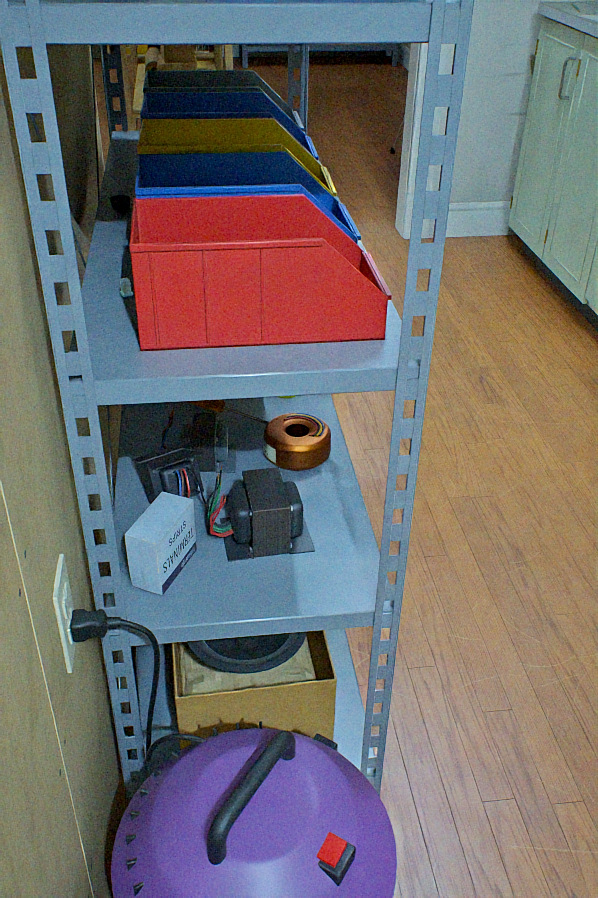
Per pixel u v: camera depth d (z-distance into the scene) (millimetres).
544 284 3228
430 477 2197
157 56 5079
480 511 2084
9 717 663
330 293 910
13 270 777
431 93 743
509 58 3268
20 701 704
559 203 2964
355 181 4251
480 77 3293
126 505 1279
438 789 1455
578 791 1457
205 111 1432
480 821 1408
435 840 1380
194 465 1271
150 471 1237
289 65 1646
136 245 851
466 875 1333
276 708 1280
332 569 1169
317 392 906
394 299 3100
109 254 1146
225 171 1136
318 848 903
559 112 2928
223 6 689
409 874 1333
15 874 656
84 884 972
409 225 3570
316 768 981
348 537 1225
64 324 823
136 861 932
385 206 3945
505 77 3305
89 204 1421
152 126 1267
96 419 887
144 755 1208
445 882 1324
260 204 985
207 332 915
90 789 1054
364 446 2311
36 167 738
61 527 951
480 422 2419
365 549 1204
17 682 697
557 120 2947
